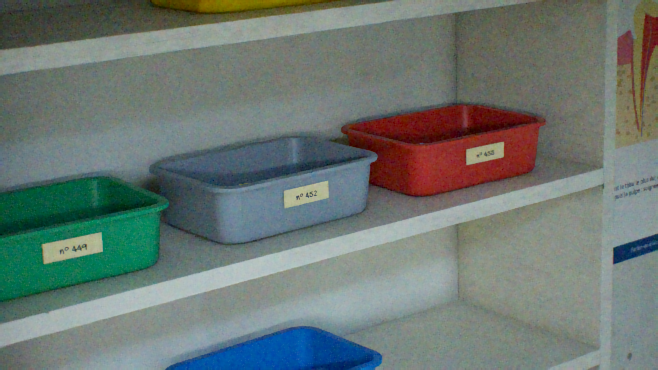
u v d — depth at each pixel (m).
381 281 1.496
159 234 1.079
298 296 1.423
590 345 1.420
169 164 1.210
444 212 1.227
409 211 1.223
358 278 1.473
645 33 1.709
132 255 1.062
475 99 1.493
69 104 1.211
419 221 1.209
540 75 1.407
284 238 1.151
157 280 1.049
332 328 1.462
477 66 1.481
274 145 1.284
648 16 1.706
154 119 1.271
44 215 1.137
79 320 1.003
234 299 1.370
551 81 1.396
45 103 1.196
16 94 1.177
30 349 1.231
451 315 1.525
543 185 1.307
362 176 1.203
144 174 1.275
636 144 1.738
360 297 1.480
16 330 0.971
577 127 1.379
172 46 1.012
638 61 1.710
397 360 1.397
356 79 1.420
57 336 1.247
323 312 1.450
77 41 0.961
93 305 1.009
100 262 1.046
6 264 0.999
